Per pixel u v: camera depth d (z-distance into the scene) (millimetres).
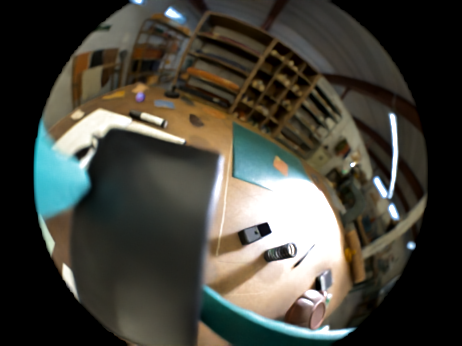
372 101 1047
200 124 367
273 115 2157
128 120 212
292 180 426
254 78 1737
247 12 998
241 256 169
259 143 489
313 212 362
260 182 318
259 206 262
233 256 164
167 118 312
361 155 2398
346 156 2406
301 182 462
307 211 347
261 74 1663
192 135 313
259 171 350
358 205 429
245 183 289
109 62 684
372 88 717
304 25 710
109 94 247
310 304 78
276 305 117
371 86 724
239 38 1183
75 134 98
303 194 404
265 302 119
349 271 238
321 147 2113
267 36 862
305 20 552
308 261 211
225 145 356
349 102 2246
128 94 303
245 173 312
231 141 389
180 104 412
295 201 347
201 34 854
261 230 192
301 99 1426
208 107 511
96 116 156
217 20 766
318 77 1093
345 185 569
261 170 359
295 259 203
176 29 1414
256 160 383
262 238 192
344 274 217
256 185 303
